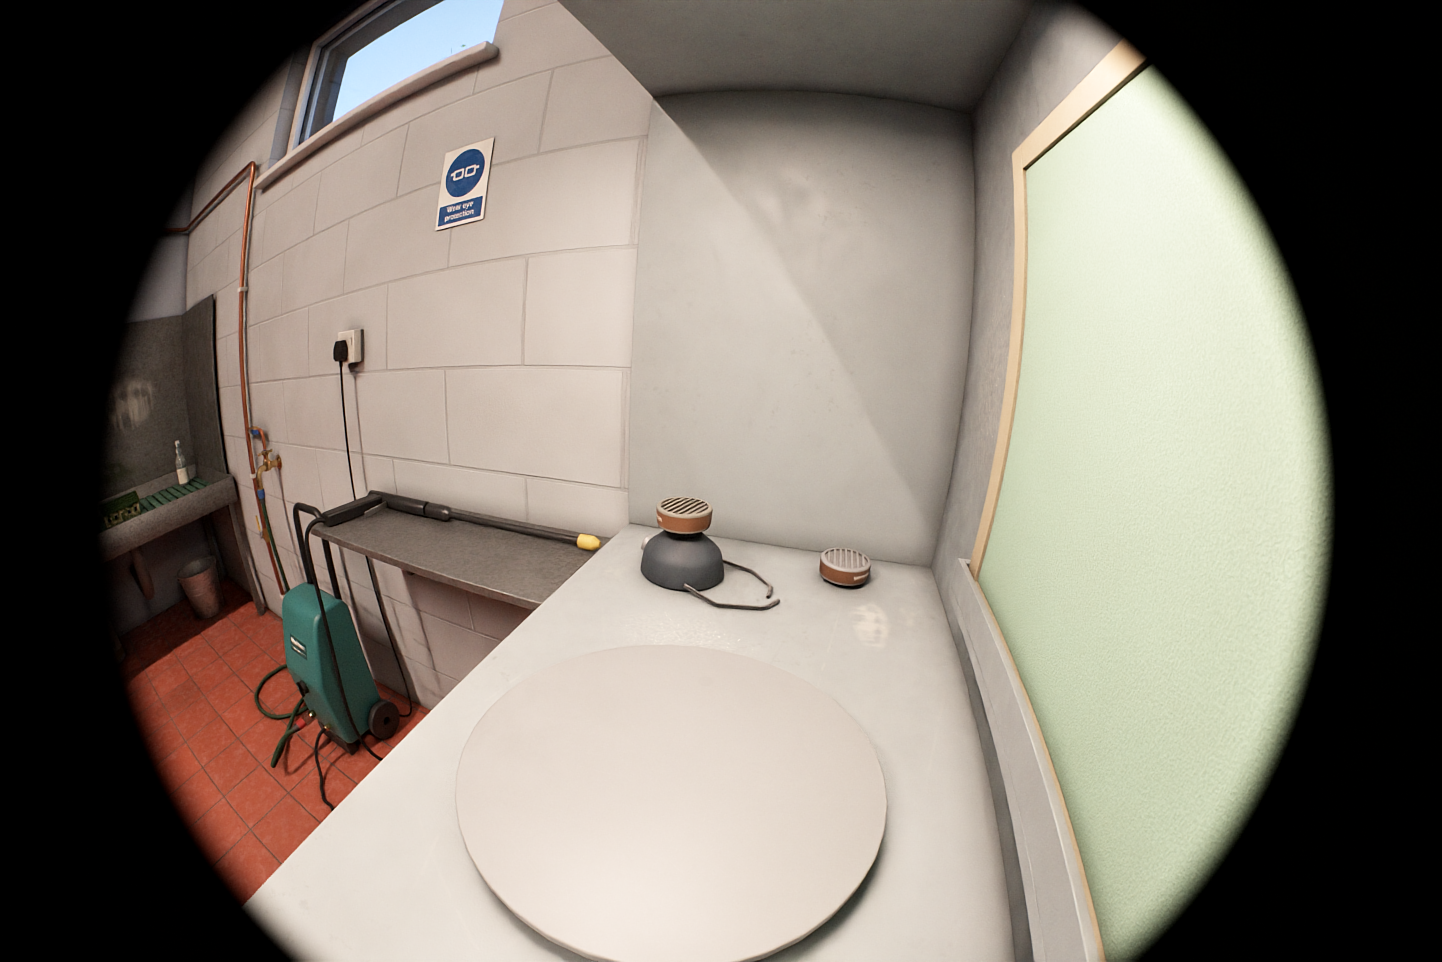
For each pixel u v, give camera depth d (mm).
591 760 338
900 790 363
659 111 645
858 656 561
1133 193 165
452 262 856
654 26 405
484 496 1017
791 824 291
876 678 520
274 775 886
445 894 226
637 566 752
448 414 975
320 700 1001
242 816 694
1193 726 114
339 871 206
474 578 763
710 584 698
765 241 694
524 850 247
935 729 435
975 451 615
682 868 253
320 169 846
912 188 606
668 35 430
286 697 1210
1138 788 135
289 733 947
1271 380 89
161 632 1186
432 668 1296
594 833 272
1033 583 330
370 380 1009
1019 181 338
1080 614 246
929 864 282
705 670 460
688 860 259
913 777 376
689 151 664
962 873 267
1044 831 186
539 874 232
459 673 1259
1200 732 108
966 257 622
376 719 1166
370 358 989
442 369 943
